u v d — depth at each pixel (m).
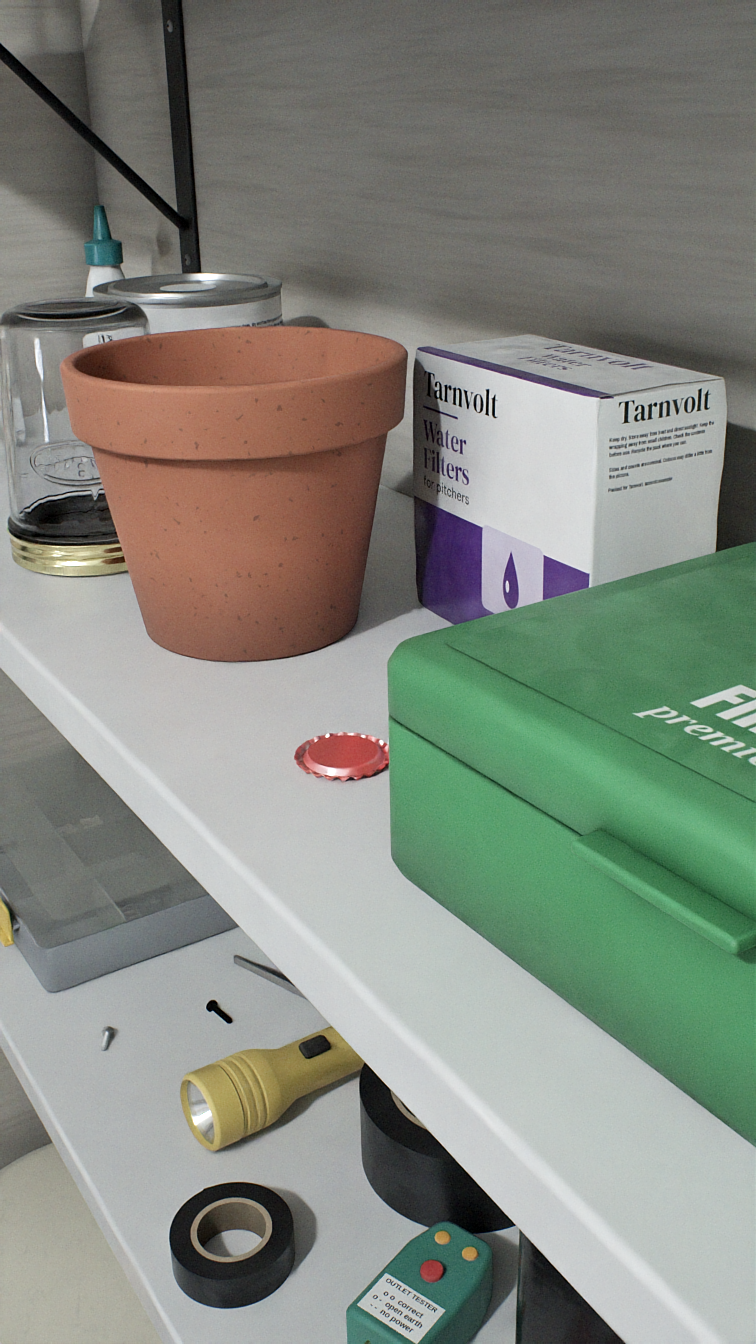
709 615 0.382
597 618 0.382
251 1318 0.627
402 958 0.357
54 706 0.541
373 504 0.555
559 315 0.624
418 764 0.365
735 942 0.263
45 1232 1.186
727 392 0.545
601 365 0.515
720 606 0.388
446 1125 0.320
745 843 0.269
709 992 0.286
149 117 0.963
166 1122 0.749
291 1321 0.625
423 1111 0.329
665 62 0.532
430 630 0.577
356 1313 0.592
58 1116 0.755
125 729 0.492
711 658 0.353
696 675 0.343
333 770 0.453
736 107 0.507
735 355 0.536
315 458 0.507
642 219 0.563
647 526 0.491
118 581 0.645
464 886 0.361
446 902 0.371
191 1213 0.663
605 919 0.311
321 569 0.537
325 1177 0.708
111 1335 1.100
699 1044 0.293
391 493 0.779
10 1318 1.115
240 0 0.811
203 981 0.869
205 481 0.502
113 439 0.502
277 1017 0.833
